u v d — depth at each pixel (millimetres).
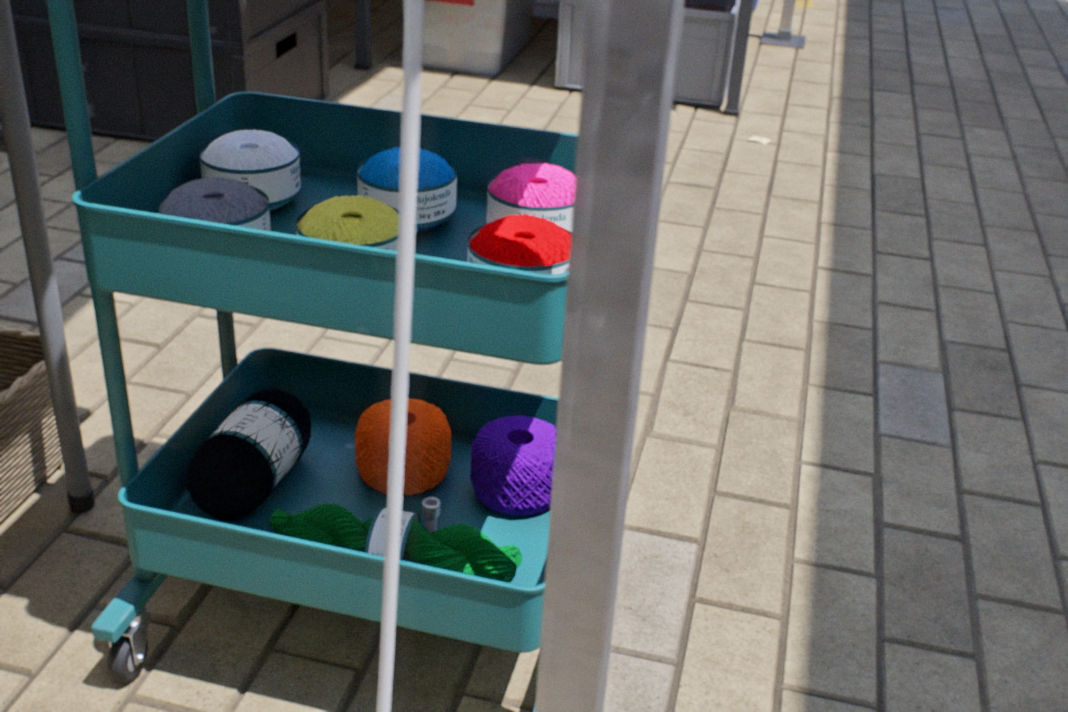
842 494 1442
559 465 526
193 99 2286
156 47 2253
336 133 1123
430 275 836
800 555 1337
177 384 1591
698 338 1767
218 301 894
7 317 1729
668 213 2177
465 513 1148
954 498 1445
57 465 1404
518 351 847
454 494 1174
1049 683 1180
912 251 2077
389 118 1101
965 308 1894
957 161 2491
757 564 1320
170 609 1214
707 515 1401
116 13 2241
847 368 1710
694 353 1727
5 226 1996
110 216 882
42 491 1374
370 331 872
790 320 1831
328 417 1283
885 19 3540
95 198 922
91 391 1564
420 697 1126
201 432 1170
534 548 1107
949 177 2405
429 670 1157
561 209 976
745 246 2065
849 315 1855
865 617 1252
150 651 1161
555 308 827
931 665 1194
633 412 520
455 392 1231
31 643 1165
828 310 1867
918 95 2888
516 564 1032
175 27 2223
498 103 2684
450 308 844
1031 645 1226
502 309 834
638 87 435
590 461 521
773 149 2502
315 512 1071
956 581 1311
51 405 1355
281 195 1039
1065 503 1447
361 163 1039
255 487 1094
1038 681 1182
